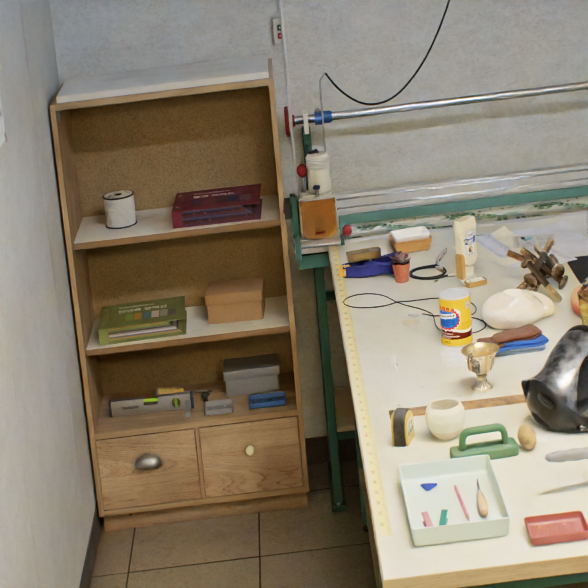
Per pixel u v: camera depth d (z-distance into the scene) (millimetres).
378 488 3435
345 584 5012
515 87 5578
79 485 5169
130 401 5550
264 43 5511
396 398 3896
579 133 5625
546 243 4558
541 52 5553
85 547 5183
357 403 3894
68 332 5221
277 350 5756
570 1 5514
